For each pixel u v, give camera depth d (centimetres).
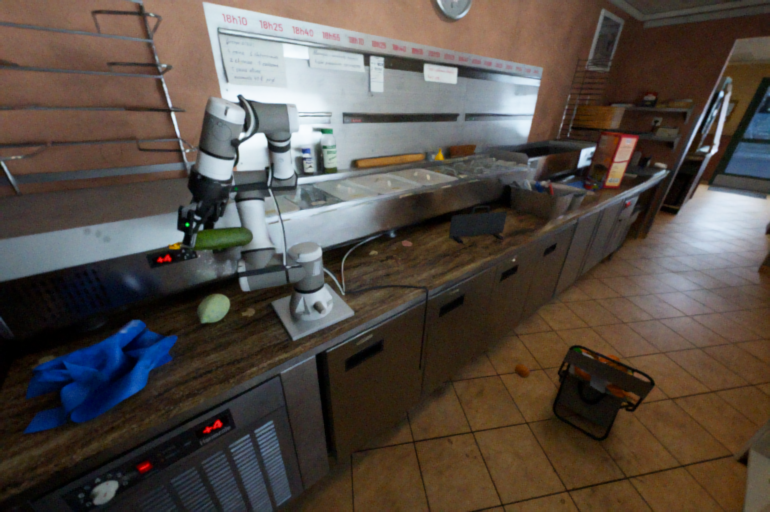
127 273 77.4
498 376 178.2
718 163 647.8
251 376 71.8
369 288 102.4
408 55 158.8
